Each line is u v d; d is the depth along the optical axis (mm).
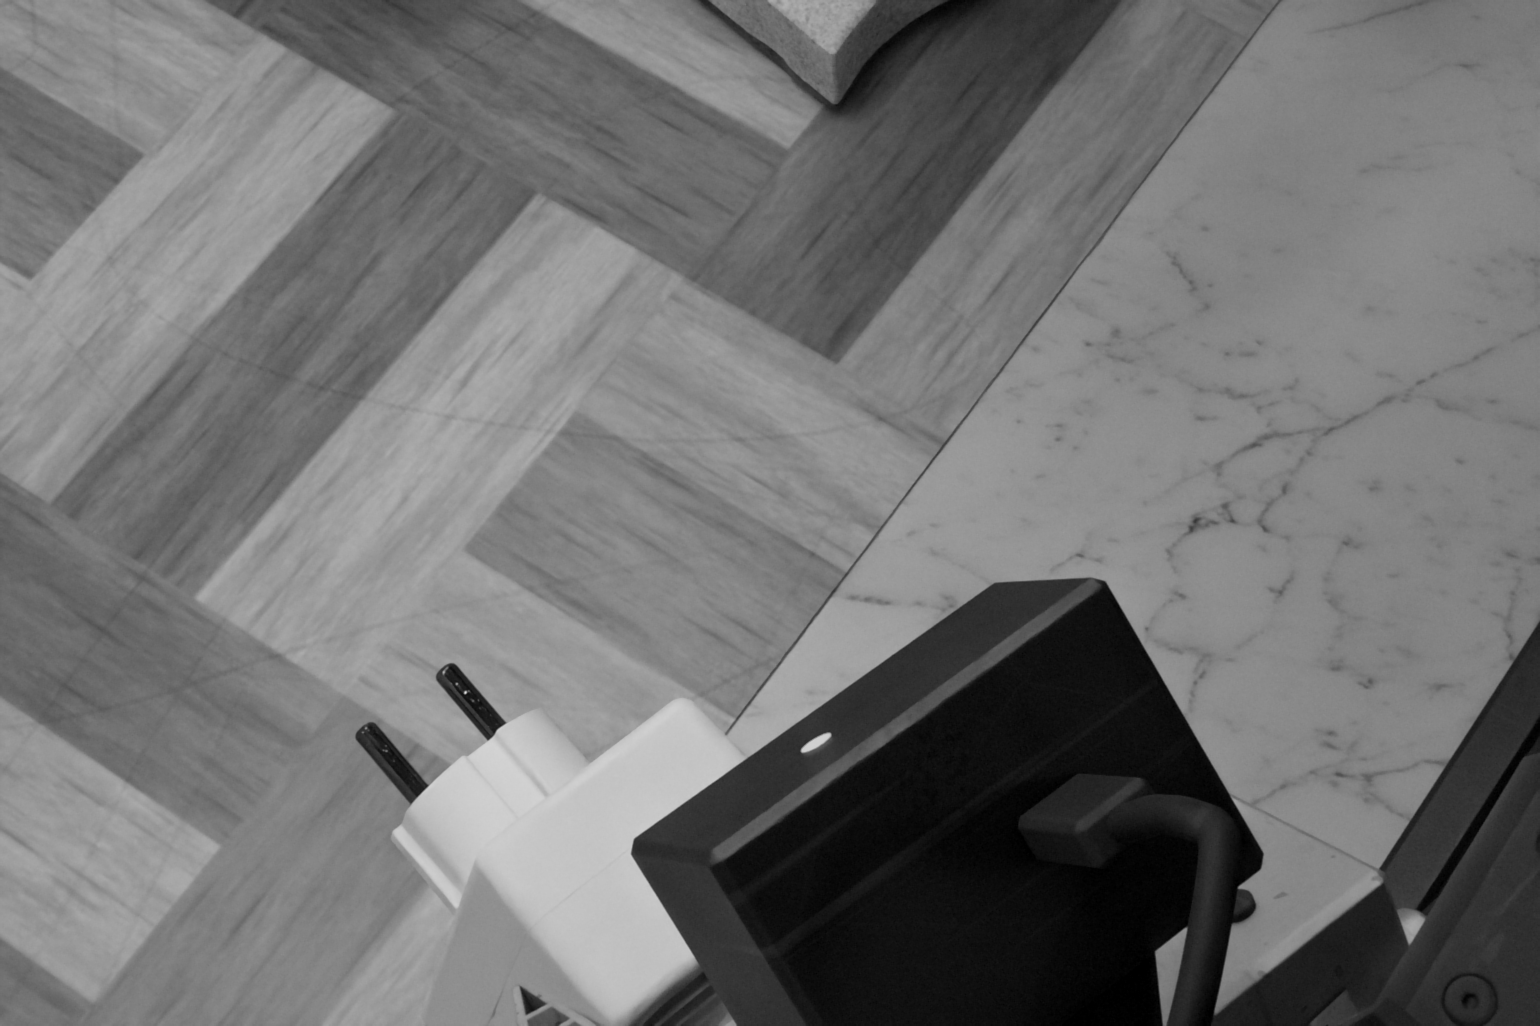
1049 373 755
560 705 720
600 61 799
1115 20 799
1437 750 708
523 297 769
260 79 801
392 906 700
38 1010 693
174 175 789
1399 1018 391
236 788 714
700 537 738
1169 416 749
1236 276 765
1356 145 781
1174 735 437
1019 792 429
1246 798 705
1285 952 480
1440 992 400
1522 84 787
